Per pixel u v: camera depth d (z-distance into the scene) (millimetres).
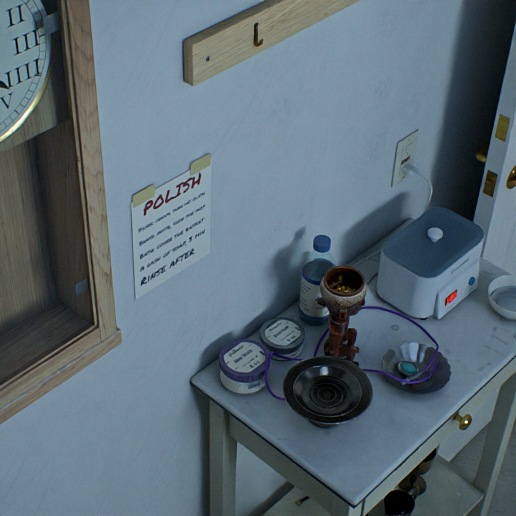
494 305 2073
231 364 1912
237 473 2325
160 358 1858
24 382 1391
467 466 2868
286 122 1794
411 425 1892
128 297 1697
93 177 1296
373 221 2223
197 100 1584
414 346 2013
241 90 1654
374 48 1890
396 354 2004
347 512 1846
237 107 1668
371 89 1952
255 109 1708
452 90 2203
